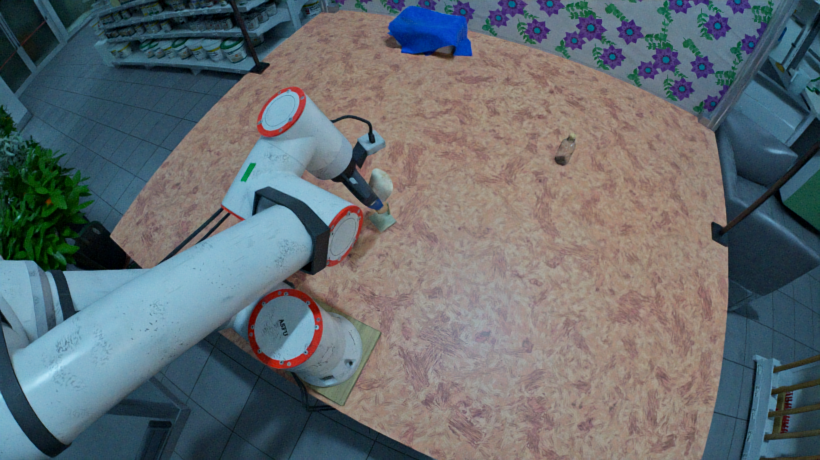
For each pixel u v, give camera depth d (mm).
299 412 1290
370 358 632
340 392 591
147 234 788
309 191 379
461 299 680
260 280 290
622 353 604
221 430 1241
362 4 1216
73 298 225
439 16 1031
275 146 395
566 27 950
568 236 733
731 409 1117
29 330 162
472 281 696
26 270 178
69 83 3148
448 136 881
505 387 595
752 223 858
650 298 653
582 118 908
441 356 629
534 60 1046
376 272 714
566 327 640
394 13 1204
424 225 761
